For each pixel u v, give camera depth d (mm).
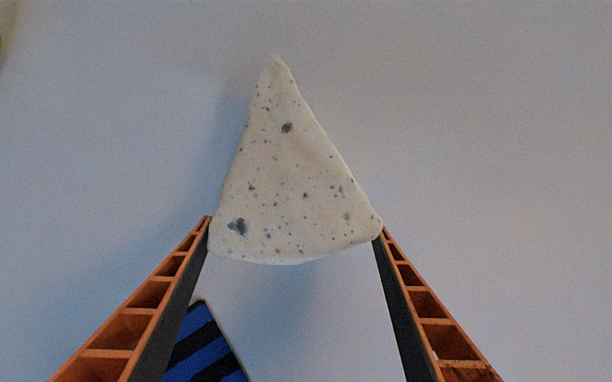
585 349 172
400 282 109
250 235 122
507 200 185
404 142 193
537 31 199
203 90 205
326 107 199
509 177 187
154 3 216
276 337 181
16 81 213
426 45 202
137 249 192
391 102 197
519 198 185
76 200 199
